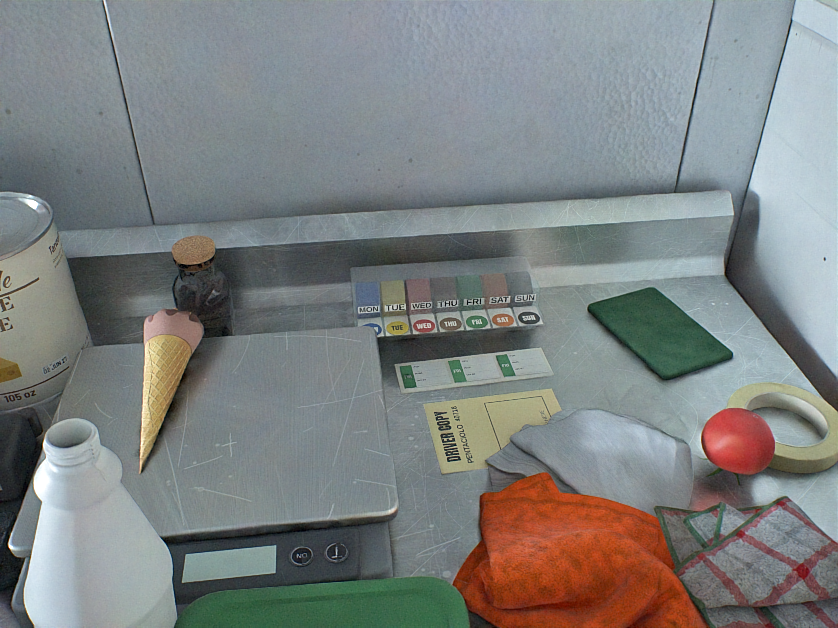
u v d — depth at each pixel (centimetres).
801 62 90.0
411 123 92.6
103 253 92.2
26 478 74.9
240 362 80.1
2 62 83.1
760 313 102.8
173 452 70.0
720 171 101.5
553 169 98.4
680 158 99.7
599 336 92.5
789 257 95.2
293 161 93.6
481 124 93.7
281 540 62.8
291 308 97.3
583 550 62.3
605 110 94.6
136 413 74.1
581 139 96.5
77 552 44.2
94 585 45.1
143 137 89.7
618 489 70.4
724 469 72.9
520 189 99.5
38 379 81.7
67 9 80.9
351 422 73.0
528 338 92.2
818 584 61.9
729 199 100.0
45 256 78.0
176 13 82.4
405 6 84.8
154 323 77.3
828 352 88.9
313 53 86.5
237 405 74.9
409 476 74.9
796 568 62.6
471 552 67.3
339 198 97.1
